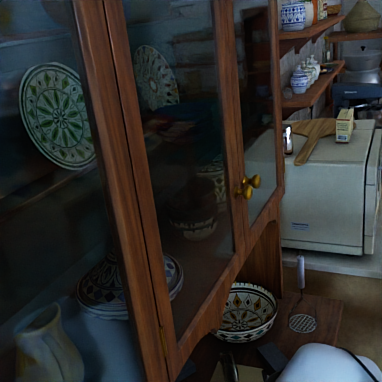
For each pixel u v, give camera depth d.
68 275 0.494
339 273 1.590
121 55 0.510
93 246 0.494
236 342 1.235
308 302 1.413
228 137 0.854
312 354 0.701
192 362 1.195
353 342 1.689
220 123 0.826
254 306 1.387
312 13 2.254
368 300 1.595
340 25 4.614
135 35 0.592
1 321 0.418
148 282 0.595
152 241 0.599
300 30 2.111
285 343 1.256
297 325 1.318
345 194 1.521
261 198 1.110
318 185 1.548
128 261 0.552
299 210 1.615
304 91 2.316
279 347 1.244
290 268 1.679
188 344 0.727
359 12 3.695
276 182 1.241
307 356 0.701
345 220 1.557
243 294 1.412
